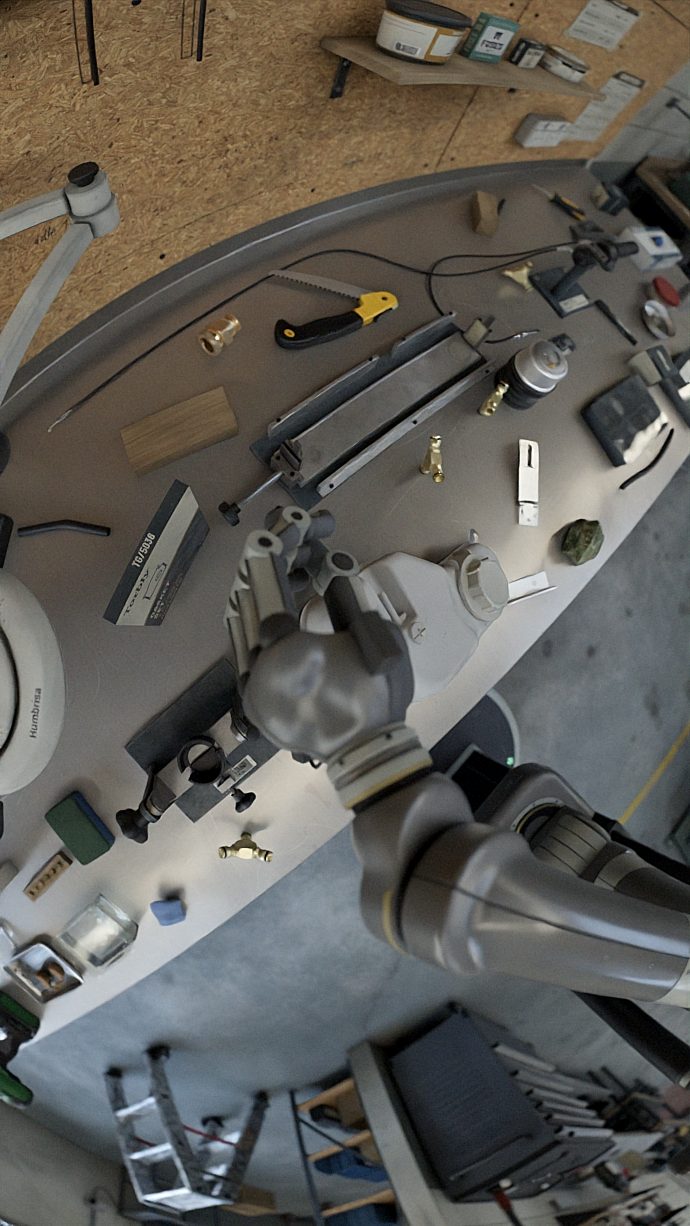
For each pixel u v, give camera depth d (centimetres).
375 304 64.9
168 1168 106.0
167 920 51.8
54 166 23.4
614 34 26.0
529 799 73.9
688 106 59.2
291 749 24.8
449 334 69.3
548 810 74.9
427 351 66.7
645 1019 36.9
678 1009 203.5
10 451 52.1
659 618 192.2
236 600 29.3
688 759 196.3
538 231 79.1
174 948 54.4
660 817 190.3
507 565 70.5
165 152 31.9
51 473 54.0
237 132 35.0
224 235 54.4
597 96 36.1
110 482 56.4
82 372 55.3
